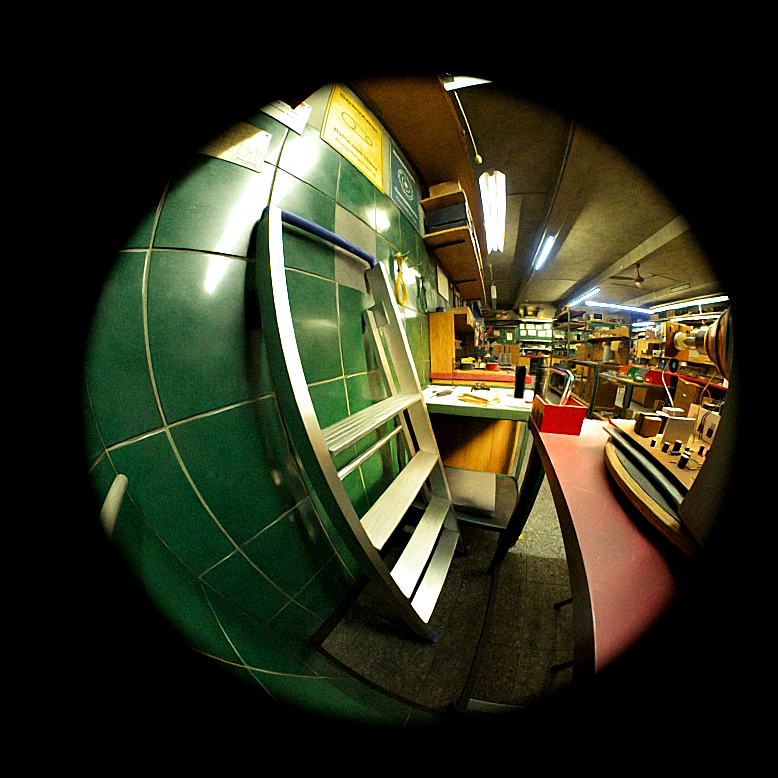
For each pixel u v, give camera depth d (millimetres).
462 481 965
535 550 665
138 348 91
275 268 194
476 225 1285
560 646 213
